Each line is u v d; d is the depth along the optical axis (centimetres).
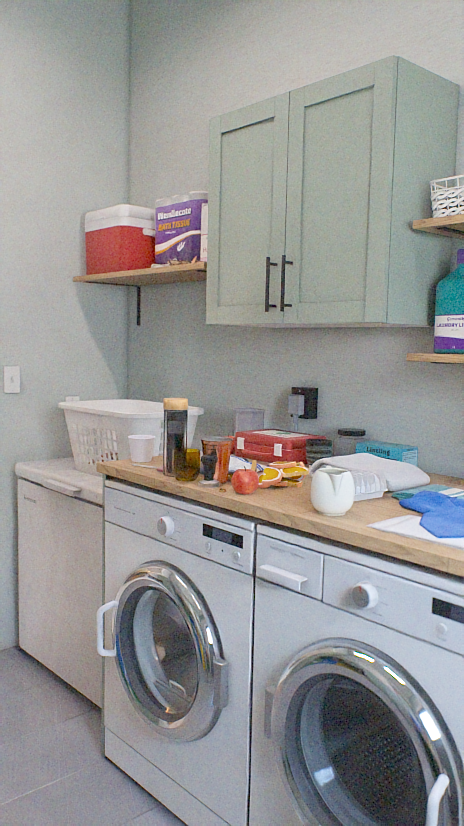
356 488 175.2
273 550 167.6
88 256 312.2
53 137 309.3
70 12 309.4
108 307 335.1
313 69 247.5
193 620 185.6
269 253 224.0
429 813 127.3
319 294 209.2
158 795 210.4
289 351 262.8
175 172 308.8
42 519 285.6
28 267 306.9
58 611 279.1
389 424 230.8
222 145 238.1
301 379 259.0
